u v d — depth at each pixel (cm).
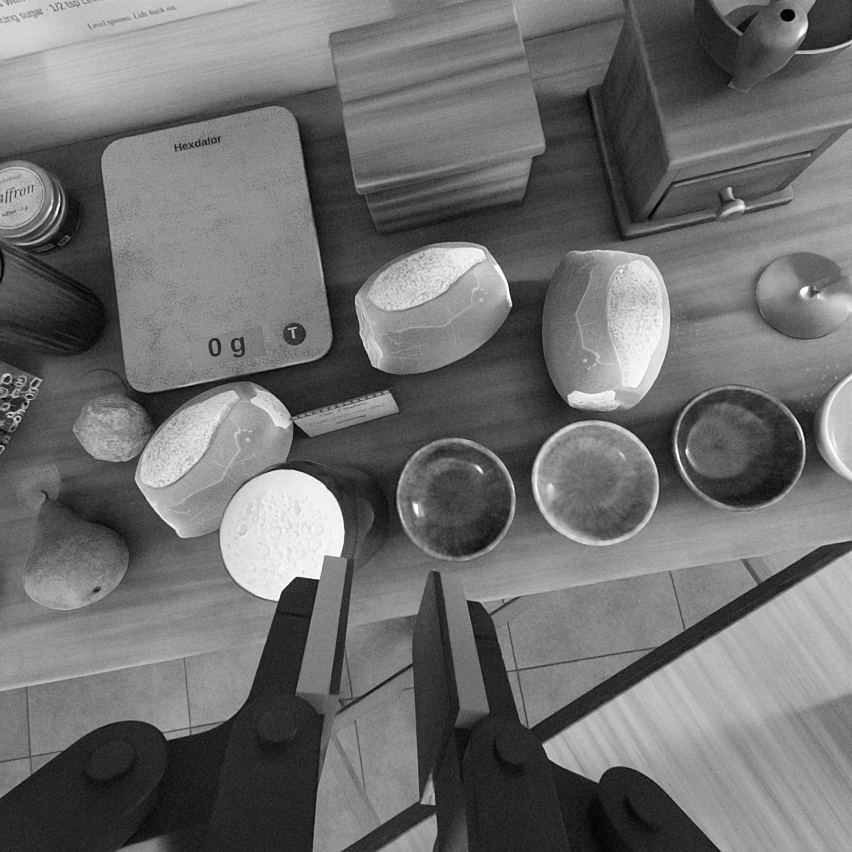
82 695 126.6
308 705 7.3
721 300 38.9
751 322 38.5
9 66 38.0
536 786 7.0
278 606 9.7
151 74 40.5
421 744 9.3
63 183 44.8
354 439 39.8
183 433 34.1
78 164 44.9
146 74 40.4
